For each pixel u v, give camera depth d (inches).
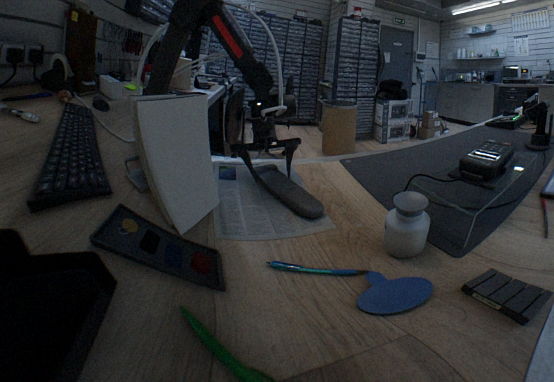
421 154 23.27
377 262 6.33
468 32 174.24
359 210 11.70
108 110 7.06
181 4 12.75
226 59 100.91
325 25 145.25
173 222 2.79
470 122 139.79
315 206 10.45
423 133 111.44
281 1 129.70
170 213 3.09
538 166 15.36
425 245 7.74
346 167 18.79
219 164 13.29
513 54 138.13
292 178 14.92
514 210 9.45
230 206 8.33
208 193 7.43
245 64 16.35
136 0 24.90
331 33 137.89
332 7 145.94
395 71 172.30
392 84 113.36
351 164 19.64
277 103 17.37
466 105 143.93
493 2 138.60
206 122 9.37
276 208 10.06
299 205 10.23
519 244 5.40
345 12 119.99
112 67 16.87
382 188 15.07
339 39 107.89
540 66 117.57
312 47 131.62
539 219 7.08
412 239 7.03
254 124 12.97
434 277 4.68
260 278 2.93
